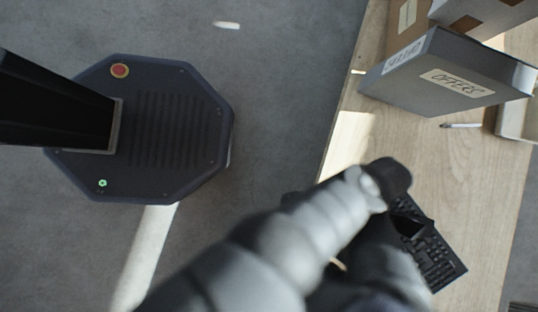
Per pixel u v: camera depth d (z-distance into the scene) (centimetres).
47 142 38.8
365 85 59.8
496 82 42.0
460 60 41.3
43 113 37.4
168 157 60.5
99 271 79.5
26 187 78.0
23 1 80.9
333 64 94.3
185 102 61.6
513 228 67.9
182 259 83.1
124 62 60.3
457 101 52.4
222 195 86.0
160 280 81.8
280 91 90.9
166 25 86.7
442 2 46.2
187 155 61.0
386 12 66.3
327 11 95.1
